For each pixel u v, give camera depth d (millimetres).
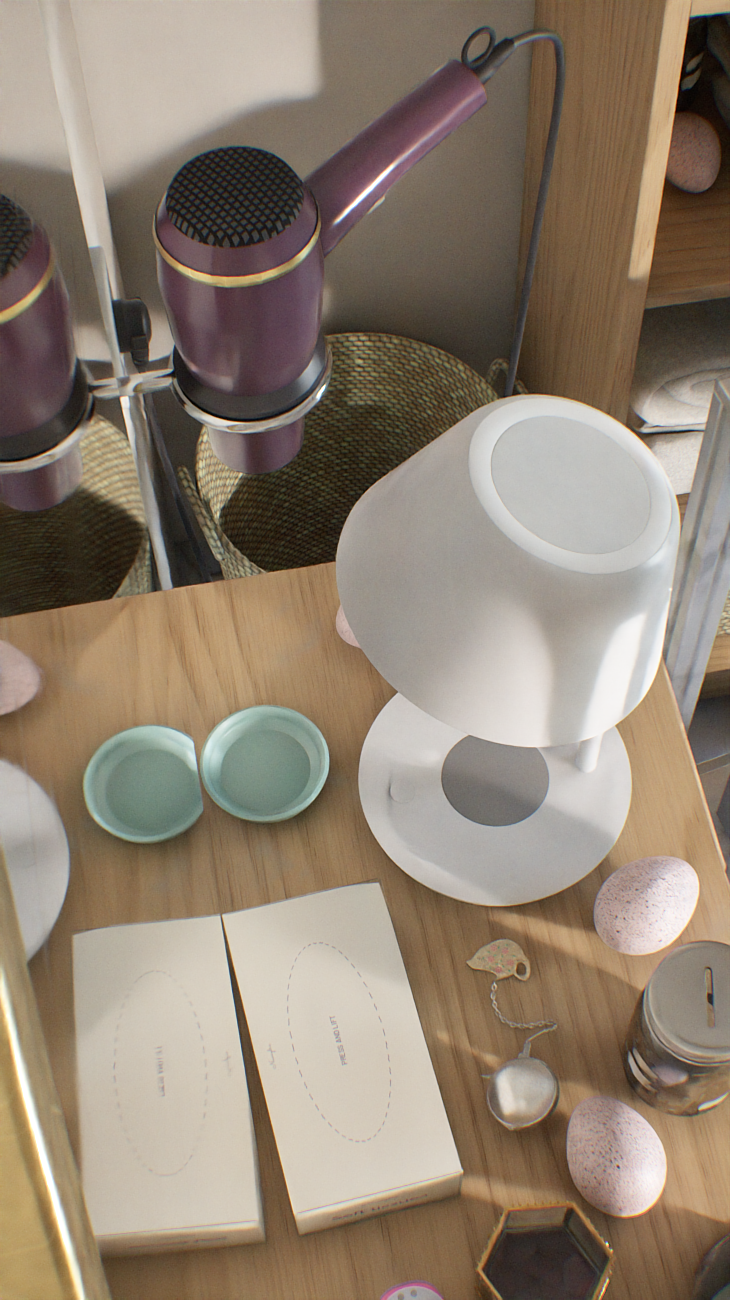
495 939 1181
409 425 2034
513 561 897
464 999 1160
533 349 1905
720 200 1540
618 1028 1147
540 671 931
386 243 1886
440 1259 1075
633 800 1229
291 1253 1079
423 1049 1080
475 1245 1079
